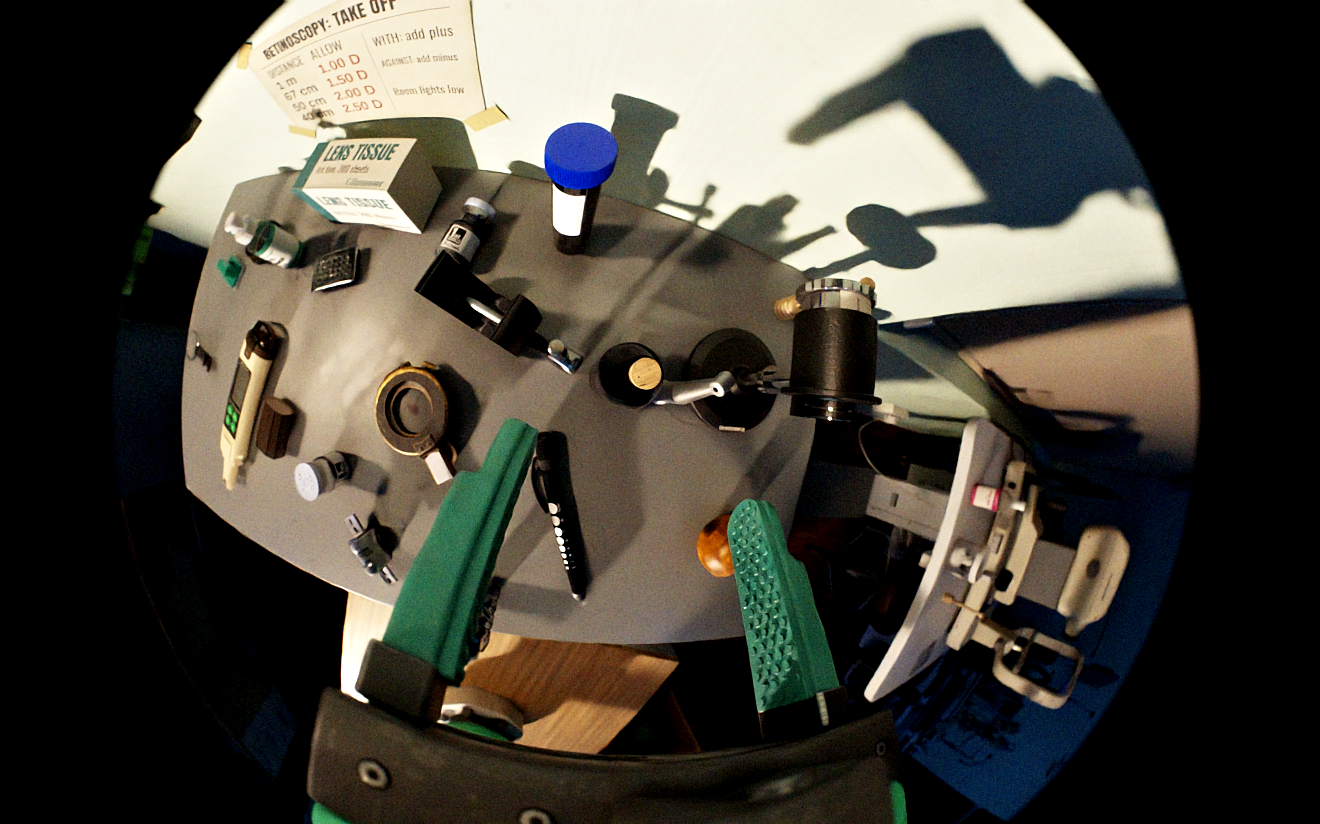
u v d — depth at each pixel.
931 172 0.112
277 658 0.577
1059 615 0.697
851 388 0.142
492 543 0.060
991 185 0.091
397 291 0.199
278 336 0.161
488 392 0.226
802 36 0.069
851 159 0.135
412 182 0.155
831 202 0.181
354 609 0.325
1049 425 0.596
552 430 0.241
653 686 0.479
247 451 0.146
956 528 0.408
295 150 0.110
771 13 0.061
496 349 0.226
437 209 0.201
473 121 0.147
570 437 0.246
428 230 0.201
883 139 0.109
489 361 0.225
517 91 0.125
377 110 0.111
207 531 0.454
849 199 0.171
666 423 0.266
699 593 0.287
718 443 0.280
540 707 0.422
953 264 0.180
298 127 0.085
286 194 0.139
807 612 0.078
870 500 1.283
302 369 0.174
